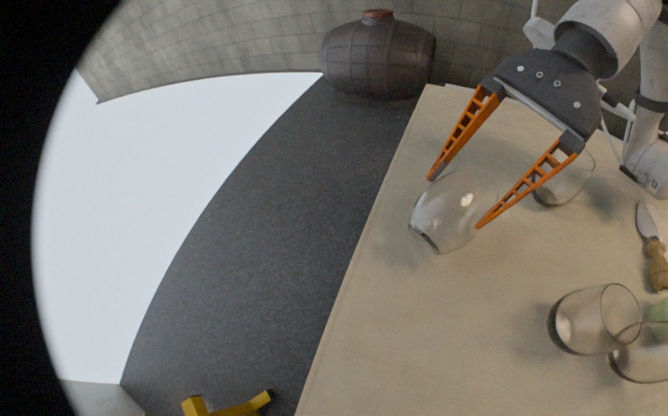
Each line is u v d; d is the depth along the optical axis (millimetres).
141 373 765
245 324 937
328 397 228
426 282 294
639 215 346
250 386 811
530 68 162
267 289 1020
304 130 1577
